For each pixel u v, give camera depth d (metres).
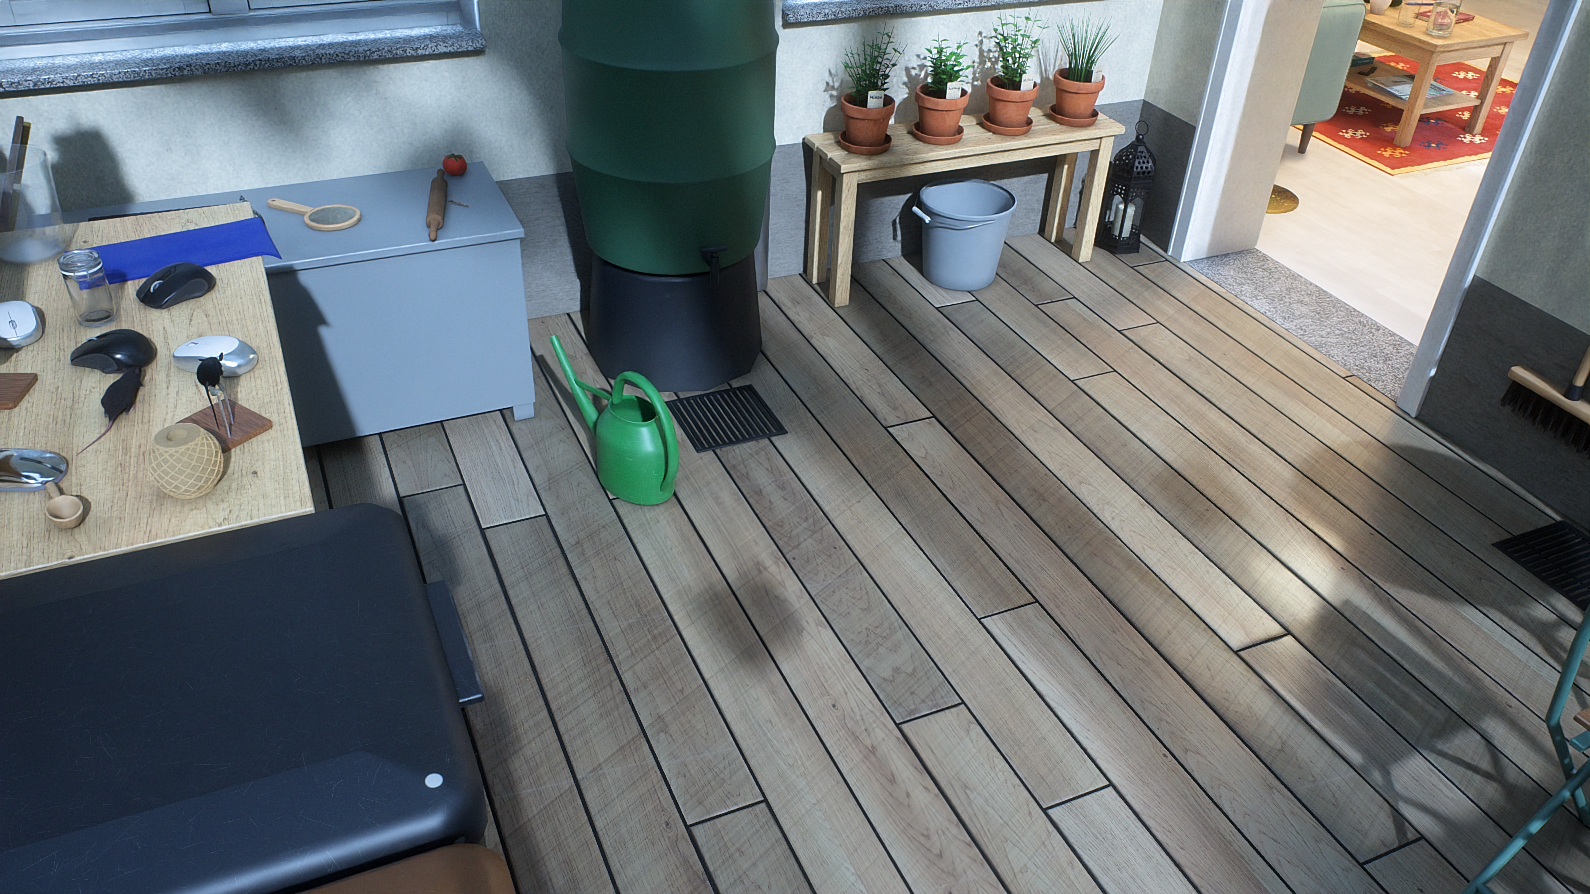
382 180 2.931
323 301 2.656
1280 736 2.292
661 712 2.273
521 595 2.520
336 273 2.634
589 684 2.325
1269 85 3.692
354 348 2.744
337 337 2.713
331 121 2.951
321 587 1.217
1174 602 2.589
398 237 2.684
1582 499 2.863
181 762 1.033
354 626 1.178
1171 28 3.783
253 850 0.978
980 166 3.840
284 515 1.353
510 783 2.125
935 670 2.394
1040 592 2.598
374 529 1.309
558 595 2.525
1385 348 3.535
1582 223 2.727
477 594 2.516
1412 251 4.091
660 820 2.076
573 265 3.431
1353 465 3.043
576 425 3.033
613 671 2.356
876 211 3.766
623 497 2.783
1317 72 4.511
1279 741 2.281
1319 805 2.162
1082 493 2.893
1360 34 4.950
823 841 2.055
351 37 2.925
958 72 3.380
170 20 2.782
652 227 2.903
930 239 3.663
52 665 1.116
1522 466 2.988
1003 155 3.561
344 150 3.000
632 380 2.668
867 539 2.717
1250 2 3.489
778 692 2.328
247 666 1.126
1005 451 3.022
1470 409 3.089
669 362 3.136
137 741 1.049
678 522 2.738
